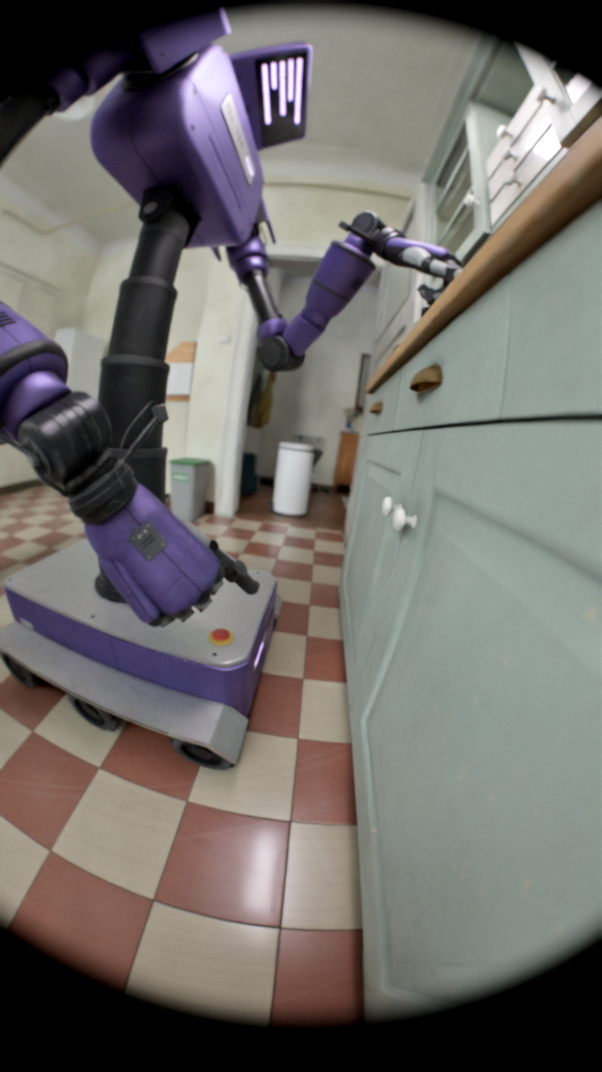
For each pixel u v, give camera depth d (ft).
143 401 1.513
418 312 2.960
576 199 0.216
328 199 4.729
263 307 2.446
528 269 0.462
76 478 0.818
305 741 1.770
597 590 0.336
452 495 0.939
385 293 4.939
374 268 1.895
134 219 6.128
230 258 2.214
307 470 7.651
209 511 7.027
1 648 1.231
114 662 1.476
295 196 4.725
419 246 1.424
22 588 1.475
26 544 3.609
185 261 7.729
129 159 0.712
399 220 4.820
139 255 1.215
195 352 6.348
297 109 1.007
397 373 1.908
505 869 0.225
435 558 1.010
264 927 0.506
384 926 0.382
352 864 0.892
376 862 0.672
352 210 4.810
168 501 7.549
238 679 1.465
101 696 1.260
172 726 1.231
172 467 5.688
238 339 5.870
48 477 0.769
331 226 4.991
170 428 6.666
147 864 0.698
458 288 0.758
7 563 2.939
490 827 0.328
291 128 1.227
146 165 0.797
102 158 0.639
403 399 1.700
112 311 8.245
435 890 0.332
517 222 0.379
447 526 0.964
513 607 0.535
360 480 3.150
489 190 1.127
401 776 0.798
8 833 0.458
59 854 0.528
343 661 2.720
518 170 0.758
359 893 0.715
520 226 0.376
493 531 0.696
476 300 0.759
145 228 1.153
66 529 4.550
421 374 1.159
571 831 0.172
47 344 0.647
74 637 1.462
